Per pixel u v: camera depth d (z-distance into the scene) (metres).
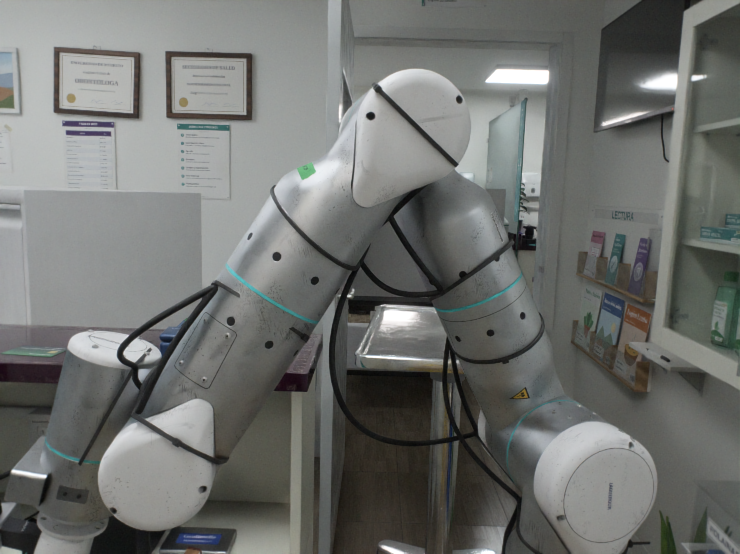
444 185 0.612
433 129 0.511
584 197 2.866
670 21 1.928
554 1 2.738
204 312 0.541
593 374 2.740
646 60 2.095
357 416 3.634
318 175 0.524
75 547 0.649
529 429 0.643
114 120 2.842
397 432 3.409
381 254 3.713
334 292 0.557
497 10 2.747
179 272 1.561
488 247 0.609
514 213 5.265
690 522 1.873
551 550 0.605
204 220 2.906
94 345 0.626
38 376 0.904
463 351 0.654
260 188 2.880
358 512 2.546
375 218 0.539
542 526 0.608
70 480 0.630
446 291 0.617
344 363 2.749
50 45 2.796
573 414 0.630
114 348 0.638
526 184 6.603
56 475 0.631
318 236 0.521
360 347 1.582
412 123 0.504
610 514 0.583
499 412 0.677
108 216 1.379
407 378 4.406
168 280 1.536
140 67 2.805
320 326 2.975
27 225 1.232
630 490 0.584
